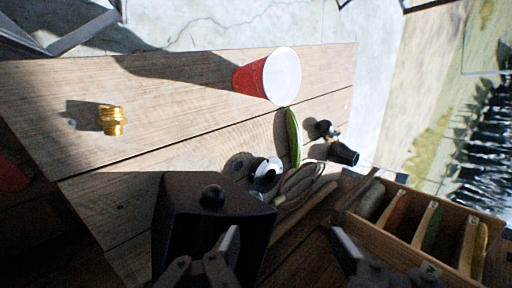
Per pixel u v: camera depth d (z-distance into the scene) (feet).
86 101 0.652
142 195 0.870
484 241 1.088
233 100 1.042
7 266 1.835
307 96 1.478
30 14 2.152
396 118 14.250
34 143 0.601
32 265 1.807
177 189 0.707
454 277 0.993
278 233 1.624
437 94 24.136
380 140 13.169
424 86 17.455
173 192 0.683
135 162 0.809
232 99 1.036
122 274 0.921
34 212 1.656
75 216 1.859
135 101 0.745
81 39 2.163
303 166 1.760
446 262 1.331
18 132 0.573
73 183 0.693
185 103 0.875
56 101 0.605
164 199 0.720
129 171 0.804
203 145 1.001
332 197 2.152
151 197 0.900
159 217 0.752
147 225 0.929
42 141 0.611
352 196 1.558
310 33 5.288
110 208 0.798
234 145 1.140
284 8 4.449
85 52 2.527
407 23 9.927
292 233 1.764
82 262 1.766
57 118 0.618
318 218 1.892
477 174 123.769
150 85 0.762
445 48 18.631
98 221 0.783
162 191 0.791
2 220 1.545
